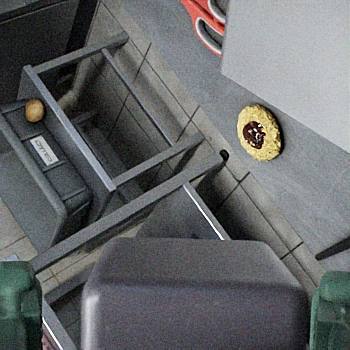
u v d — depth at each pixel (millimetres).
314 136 633
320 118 514
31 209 2394
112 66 2276
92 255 2573
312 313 212
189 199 2078
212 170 2315
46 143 2135
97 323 83
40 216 2391
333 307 195
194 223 2118
